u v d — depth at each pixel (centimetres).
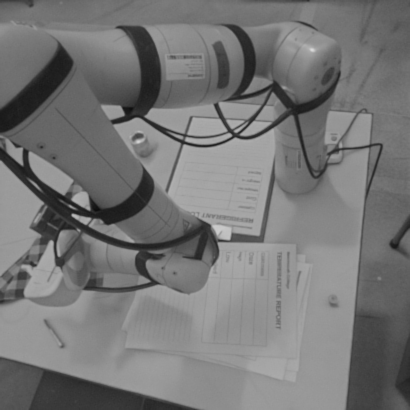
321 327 68.9
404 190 164.0
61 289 60.4
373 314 140.5
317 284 72.8
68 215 36.0
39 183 36.1
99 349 71.8
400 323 137.9
